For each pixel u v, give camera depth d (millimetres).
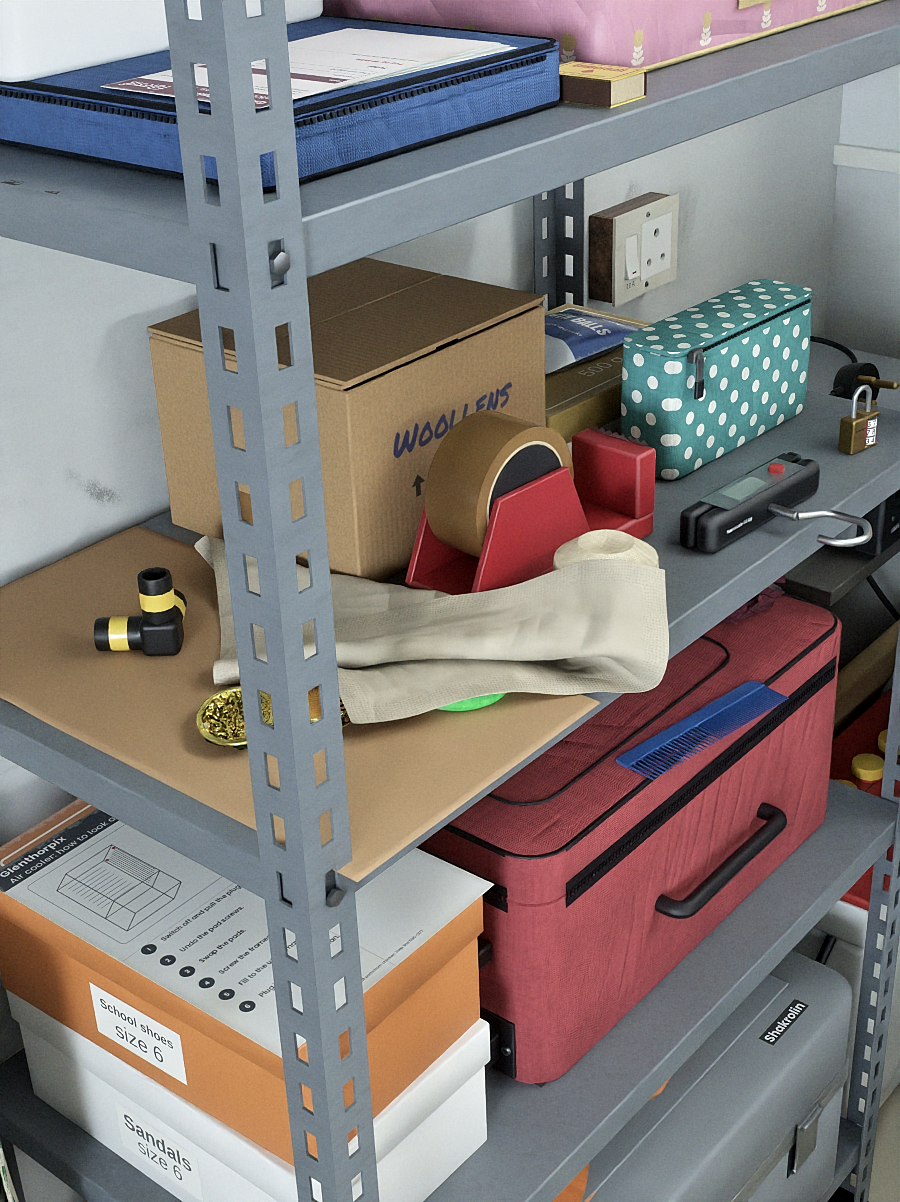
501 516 1090
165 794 952
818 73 1054
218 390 753
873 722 2064
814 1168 1663
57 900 1140
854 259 2095
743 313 1331
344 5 1073
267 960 1077
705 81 971
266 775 850
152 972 1071
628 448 1200
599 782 1260
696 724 1323
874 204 2048
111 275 1222
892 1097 1995
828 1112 1648
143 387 1276
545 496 1119
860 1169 1789
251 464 759
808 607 1495
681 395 1278
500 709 1021
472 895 1129
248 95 681
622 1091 1276
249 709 836
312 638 1097
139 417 1282
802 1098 1575
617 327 1431
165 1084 1135
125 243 763
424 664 1040
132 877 1160
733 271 1933
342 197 762
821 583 1684
